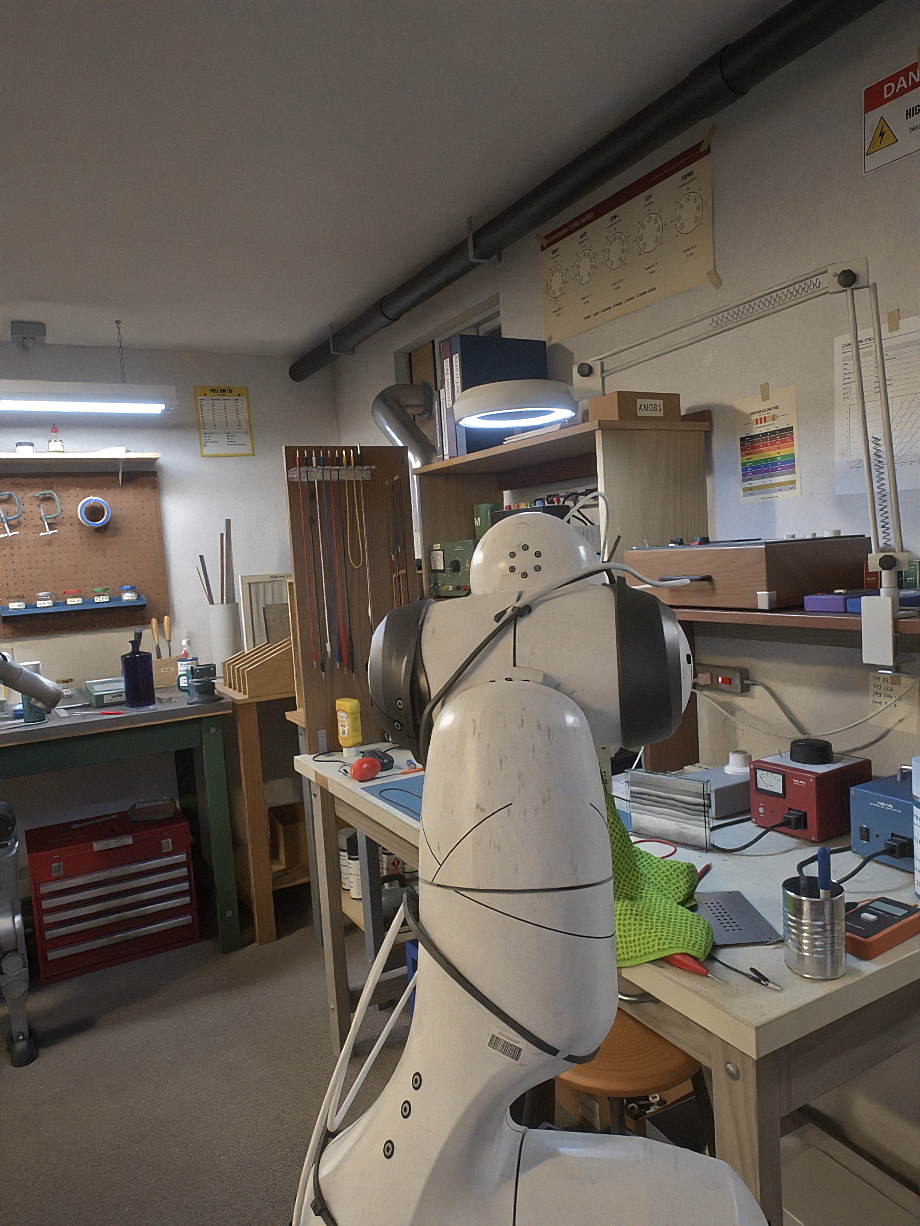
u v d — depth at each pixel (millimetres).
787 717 1628
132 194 1866
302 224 2096
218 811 2781
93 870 2732
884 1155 1551
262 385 3400
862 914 1023
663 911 1057
